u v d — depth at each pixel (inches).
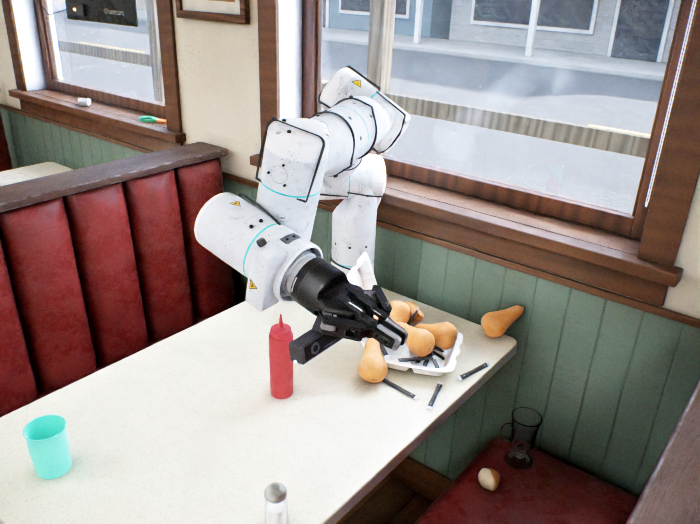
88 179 72.15
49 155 122.94
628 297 58.24
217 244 37.35
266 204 38.97
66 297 71.82
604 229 61.94
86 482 45.63
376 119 45.80
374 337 33.44
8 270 68.54
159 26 88.36
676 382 57.99
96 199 72.73
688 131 50.37
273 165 37.51
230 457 48.51
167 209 80.37
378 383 57.86
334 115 42.23
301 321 67.64
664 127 53.14
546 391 67.37
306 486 46.02
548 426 68.62
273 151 37.18
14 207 65.42
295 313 69.17
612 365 61.55
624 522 58.26
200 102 88.76
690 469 31.94
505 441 68.61
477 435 75.54
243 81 81.91
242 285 95.98
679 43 52.72
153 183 78.31
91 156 112.66
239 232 36.51
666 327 56.99
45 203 68.64
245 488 45.65
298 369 59.51
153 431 50.93
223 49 82.39
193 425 51.77
